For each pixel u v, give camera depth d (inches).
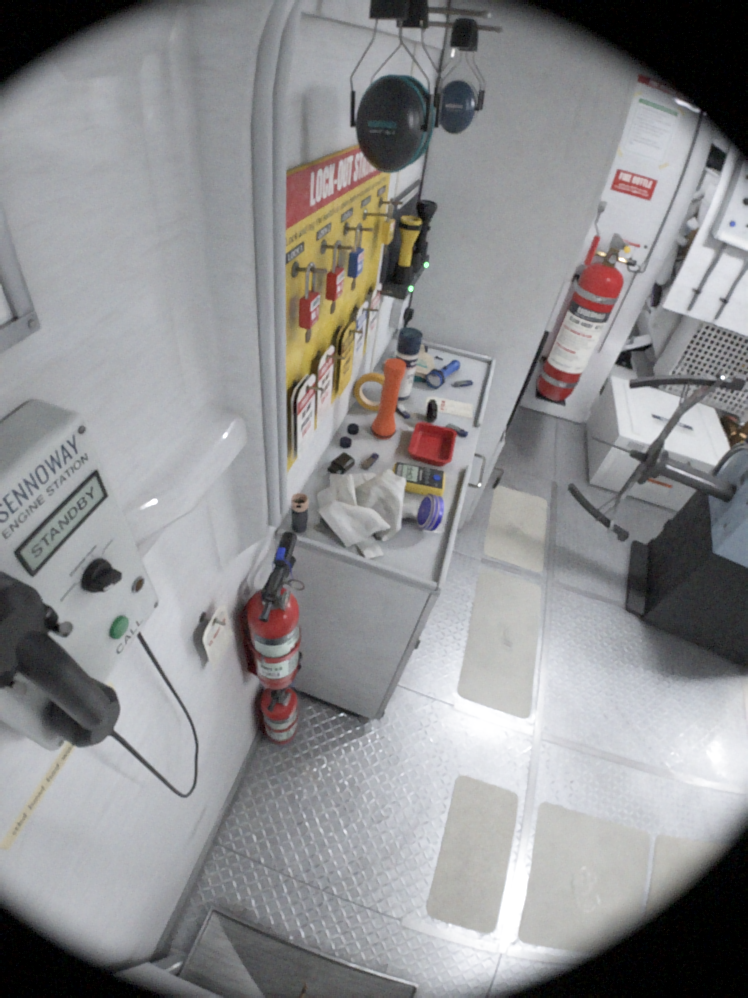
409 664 67.61
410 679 66.06
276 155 14.69
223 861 49.09
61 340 12.29
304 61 18.72
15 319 10.33
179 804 34.85
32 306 10.58
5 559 10.33
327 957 41.77
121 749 22.87
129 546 15.27
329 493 40.39
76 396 13.52
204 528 24.94
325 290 30.20
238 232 15.69
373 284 41.84
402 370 41.88
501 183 46.93
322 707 62.53
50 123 9.40
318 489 41.89
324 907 46.63
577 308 86.95
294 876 48.64
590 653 70.35
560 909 46.57
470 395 54.07
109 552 14.30
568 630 73.00
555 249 49.51
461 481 43.93
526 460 101.18
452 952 43.69
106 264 12.90
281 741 54.78
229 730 43.15
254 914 45.61
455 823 53.41
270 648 34.81
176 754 31.04
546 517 89.82
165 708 26.99
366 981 40.51
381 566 35.84
